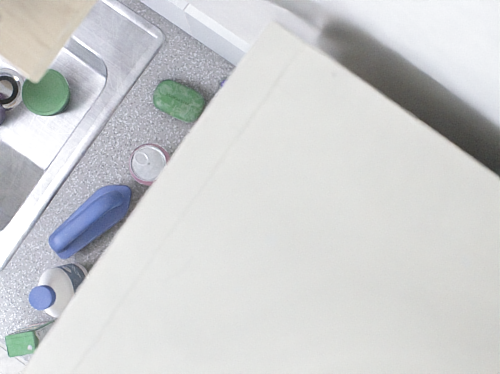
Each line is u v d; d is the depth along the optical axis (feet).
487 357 1.899
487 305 1.906
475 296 1.907
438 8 1.600
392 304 1.907
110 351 1.903
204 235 1.918
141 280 1.912
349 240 1.916
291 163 1.927
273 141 1.930
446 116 2.316
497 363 1.898
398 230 1.917
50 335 1.907
